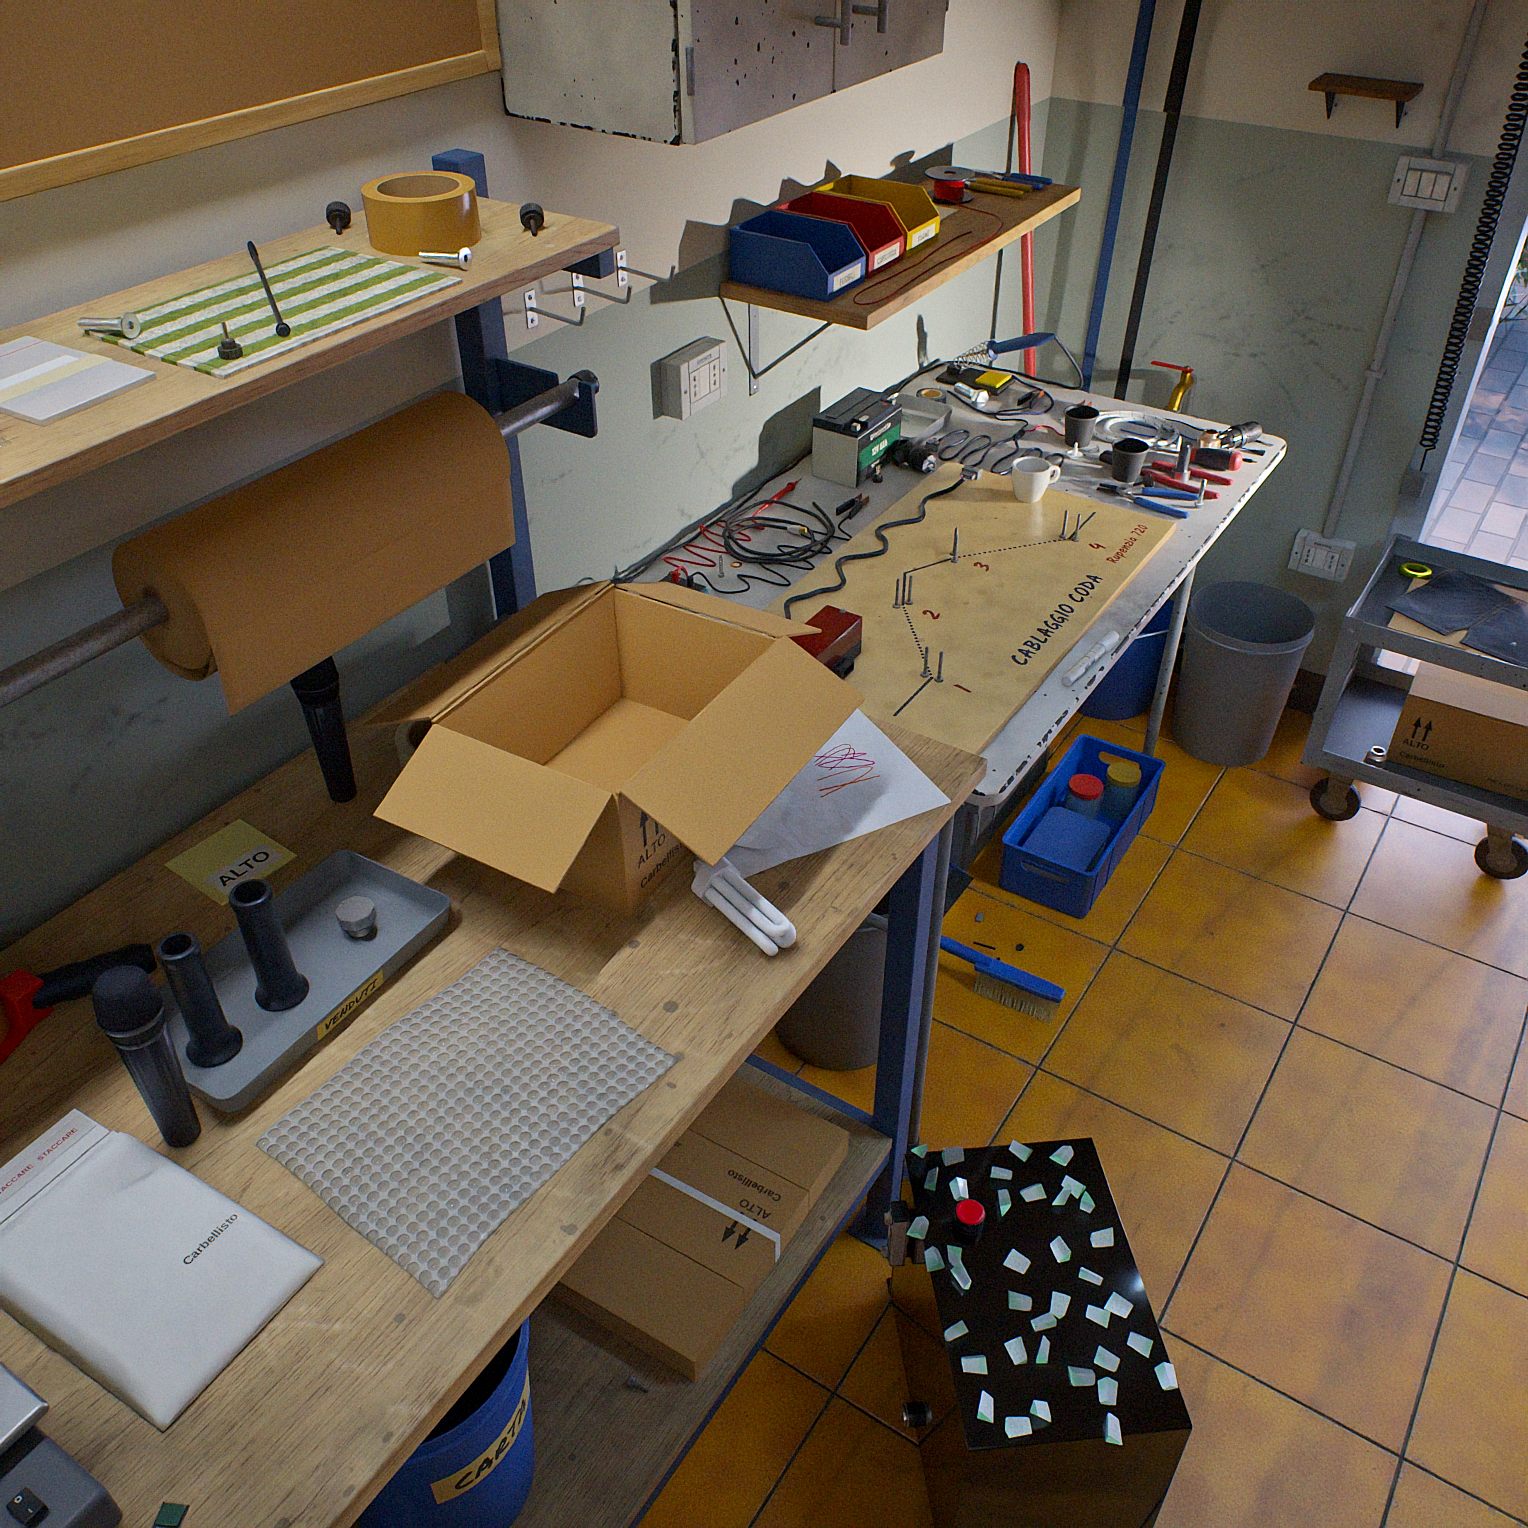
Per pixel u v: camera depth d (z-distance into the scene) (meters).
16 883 1.333
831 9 1.533
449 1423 1.581
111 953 1.232
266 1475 0.906
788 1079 2.004
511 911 1.326
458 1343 0.978
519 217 1.360
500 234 1.318
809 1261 1.758
